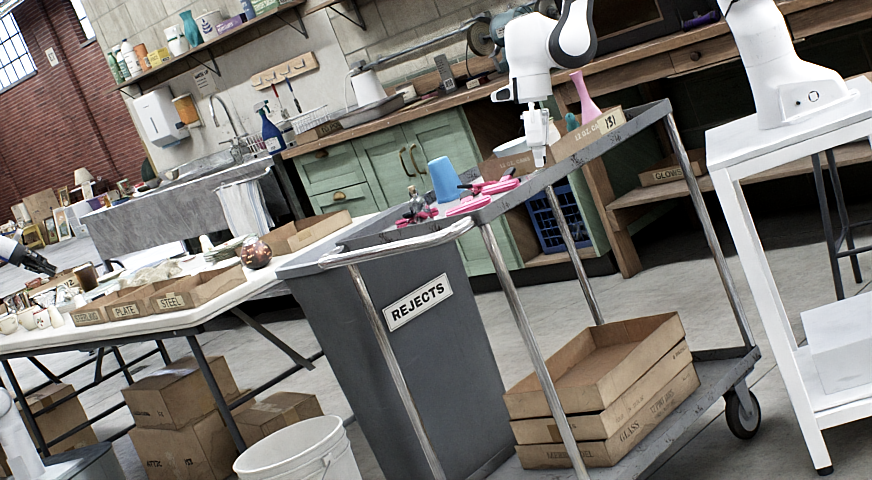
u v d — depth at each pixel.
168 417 4.437
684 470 3.044
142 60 7.721
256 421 4.252
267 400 4.476
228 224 6.619
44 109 23.996
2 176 26.263
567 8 2.574
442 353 3.487
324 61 6.725
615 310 4.612
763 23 2.686
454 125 5.328
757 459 2.945
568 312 4.837
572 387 2.783
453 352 3.514
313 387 5.257
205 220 6.932
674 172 4.851
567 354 3.122
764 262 3.049
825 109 2.676
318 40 6.690
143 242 7.526
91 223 7.899
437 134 5.436
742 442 3.069
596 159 4.917
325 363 5.592
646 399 2.883
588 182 4.914
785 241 4.618
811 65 2.716
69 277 5.289
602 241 5.087
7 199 26.540
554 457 2.881
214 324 7.751
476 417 3.550
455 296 3.536
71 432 5.239
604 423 2.760
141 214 7.406
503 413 3.620
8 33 24.116
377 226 2.885
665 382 2.947
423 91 6.252
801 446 2.921
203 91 7.635
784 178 5.025
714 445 3.116
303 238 3.769
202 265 4.344
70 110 23.073
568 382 3.026
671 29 4.513
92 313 3.906
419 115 5.391
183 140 8.018
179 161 8.153
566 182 5.632
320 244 3.548
